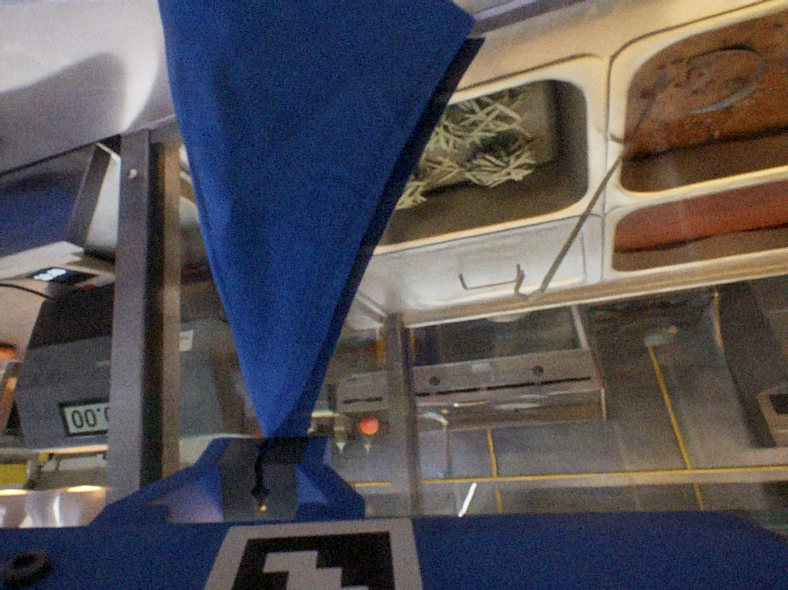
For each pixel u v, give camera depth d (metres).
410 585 0.068
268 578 0.069
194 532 0.080
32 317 0.850
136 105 0.384
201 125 0.169
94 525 0.083
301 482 0.113
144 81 0.361
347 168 0.165
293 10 0.184
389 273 0.727
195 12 0.182
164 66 0.349
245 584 0.068
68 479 3.497
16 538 0.079
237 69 0.172
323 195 0.159
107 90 0.368
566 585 0.068
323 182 0.161
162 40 0.329
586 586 0.068
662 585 0.068
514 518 0.084
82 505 0.823
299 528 0.081
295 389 0.132
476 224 0.610
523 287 0.818
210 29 0.178
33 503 0.822
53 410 0.660
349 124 0.173
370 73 0.186
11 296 0.753
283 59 0.175
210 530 0.081
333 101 0.175
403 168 0.205
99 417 0.633
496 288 0.817
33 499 0.826
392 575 0.070
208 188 0.163
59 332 0.708
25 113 0.387
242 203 0.157
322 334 0.139
